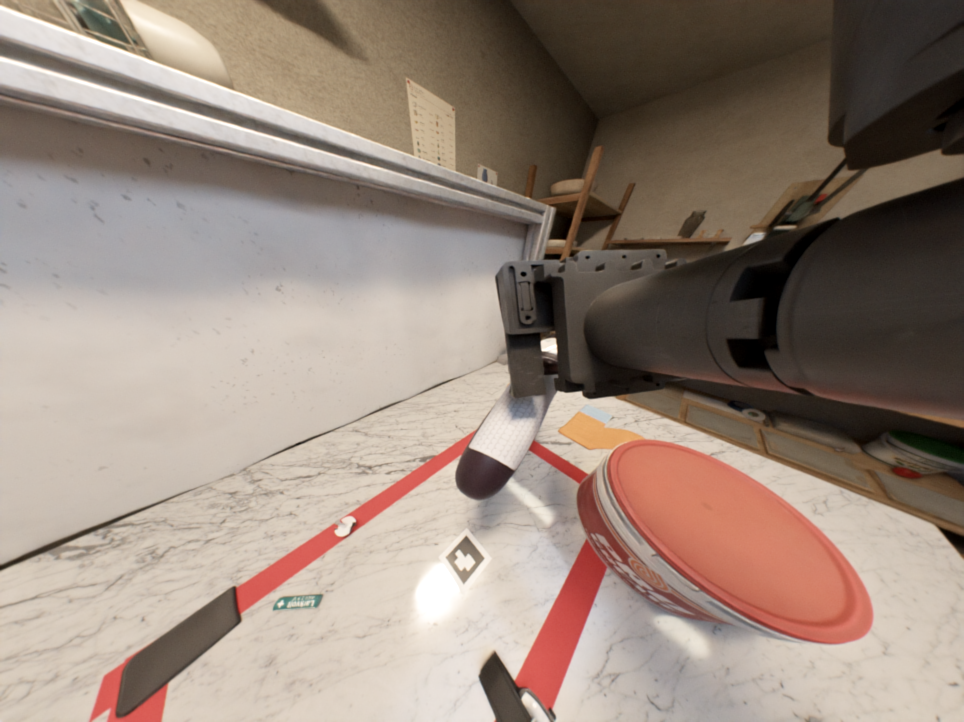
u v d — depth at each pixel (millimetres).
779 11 745
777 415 1318
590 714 167
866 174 895
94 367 200
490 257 457
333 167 205
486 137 934
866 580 246
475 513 297
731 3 728
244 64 486
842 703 175
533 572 243
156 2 398
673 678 183
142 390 228
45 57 116
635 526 195
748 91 981
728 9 745
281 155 181
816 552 181
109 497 261
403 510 297
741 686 181
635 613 217
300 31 510
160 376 232
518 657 190
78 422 211
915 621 218
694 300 53
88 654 184
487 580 235
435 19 647
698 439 438
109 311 191
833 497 335
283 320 278
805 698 177
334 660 186
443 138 826
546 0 738
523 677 181
